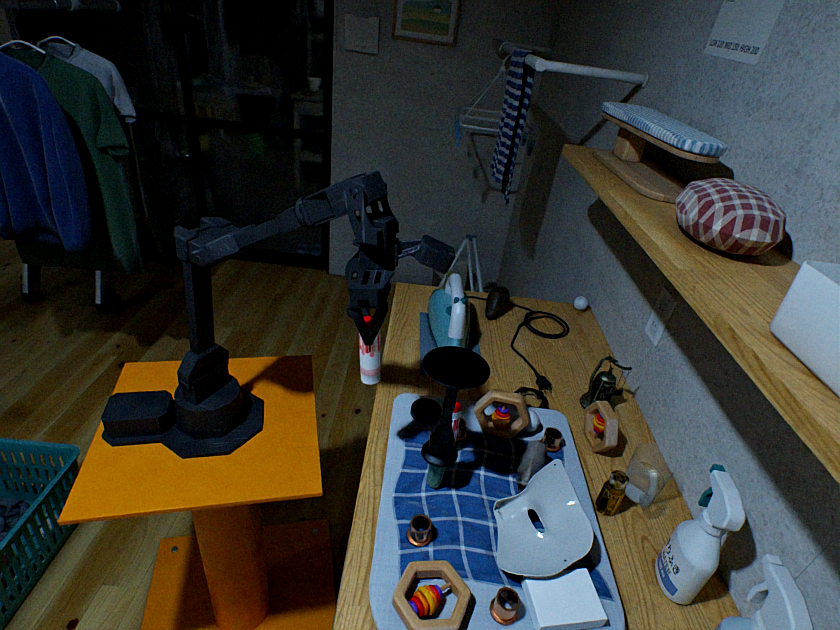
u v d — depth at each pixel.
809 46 0.727
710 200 0.671
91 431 1.934
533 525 0.745
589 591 0.668
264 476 0.923
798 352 0.465
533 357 1.232
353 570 0.715
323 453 1.983
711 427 0.851
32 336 2.378
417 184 2.940
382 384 1.076
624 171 0.996
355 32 2.471
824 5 0.708
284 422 1.046
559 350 1.273
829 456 0.378
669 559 0.729
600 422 0.954
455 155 2.840
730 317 0.528
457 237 3.112
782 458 0.686
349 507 1.785
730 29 0.931
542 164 2.352
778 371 0.447
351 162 2.884
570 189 1.852
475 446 0.907
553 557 0.702
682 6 1.134
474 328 1.303
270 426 1.031
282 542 1.625
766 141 0.796
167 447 0.951
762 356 0.466
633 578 0.755
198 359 0.902
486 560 0.716
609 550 0.792
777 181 0.760
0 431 1.882
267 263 3.300
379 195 0.608
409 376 1.111
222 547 1.146
